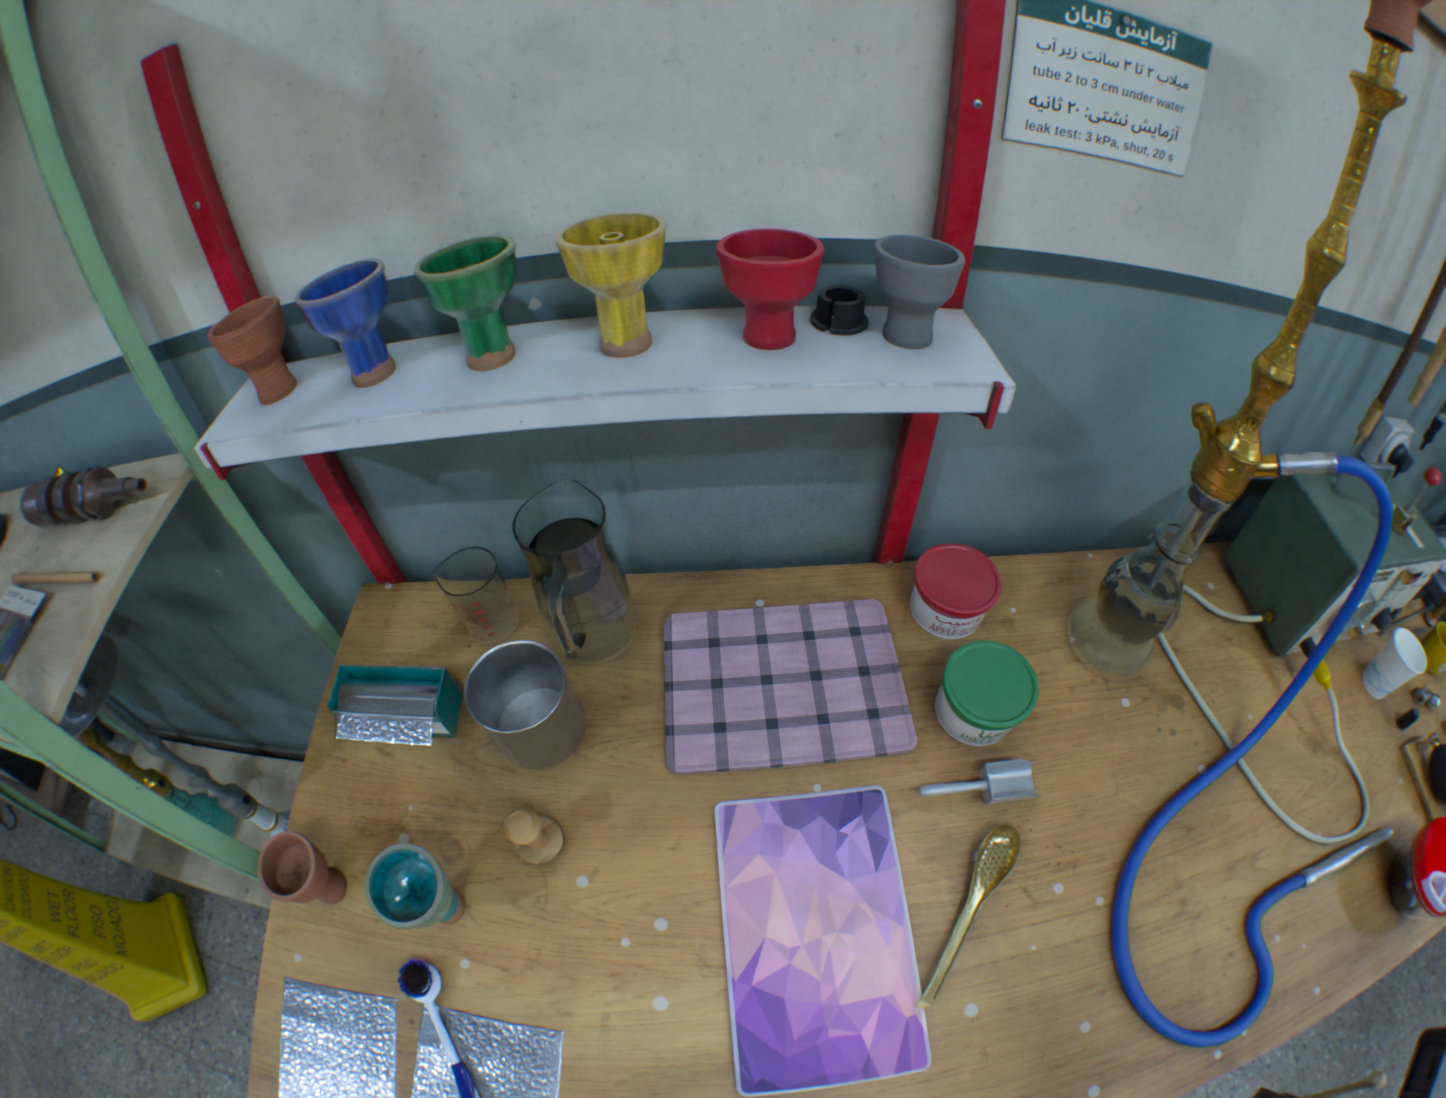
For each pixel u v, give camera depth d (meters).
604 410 0.442
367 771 0.602
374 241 0.462
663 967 0.474
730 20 0.350
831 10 0.342
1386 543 0.372
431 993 0.435
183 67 0.292
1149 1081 0.339
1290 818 0.481
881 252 0.413
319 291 0.424
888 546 0.759
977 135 0.394
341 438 0.443
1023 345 0.569
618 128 0.413
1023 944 0.462
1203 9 0.285
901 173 0.444
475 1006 0.440
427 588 0.779
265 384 0.452
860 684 0.664
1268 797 0.505
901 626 0.718
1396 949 0.331
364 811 0.569
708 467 0.687
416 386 0.458
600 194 0.455
